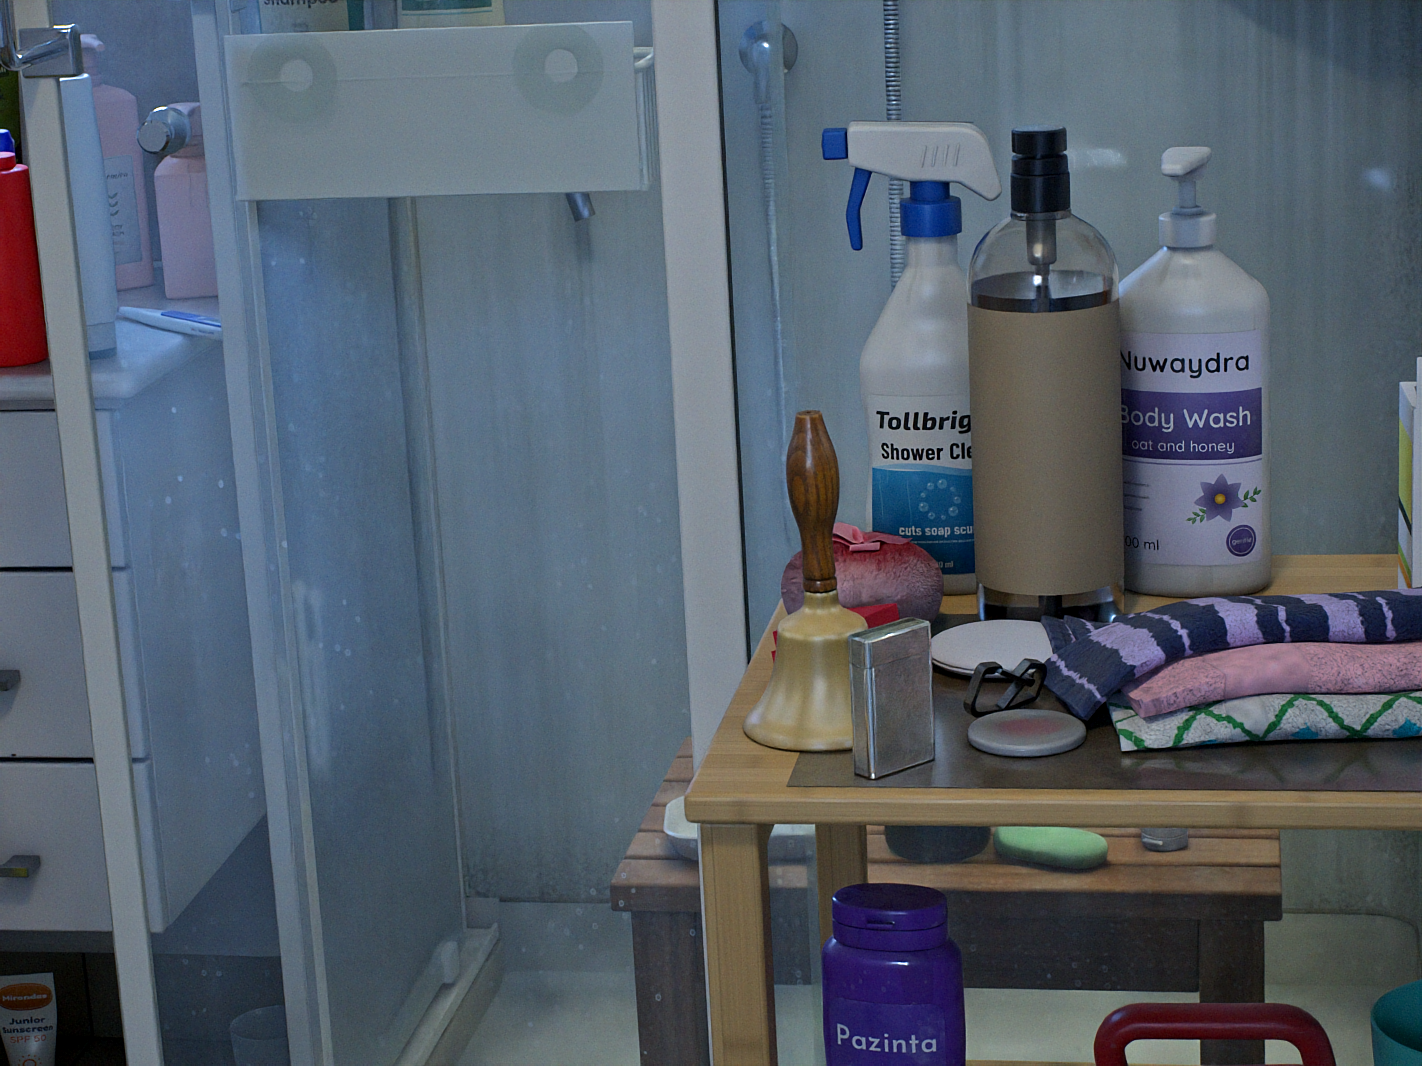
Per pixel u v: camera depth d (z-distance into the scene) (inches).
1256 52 106.78
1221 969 82.41
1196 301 65.33
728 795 56.76
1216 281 65.44
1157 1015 68.56
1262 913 81.43
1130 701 59.09
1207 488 66.27
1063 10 107.48
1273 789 55.36
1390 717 57.27
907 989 60.94
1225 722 57.48
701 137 73.10
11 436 97.92
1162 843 84.28
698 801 56.83
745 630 76.35
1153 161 108.35
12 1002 116.30
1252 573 66.90
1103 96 108.04
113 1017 124.07
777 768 57.91
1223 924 82.06
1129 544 67.36
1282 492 110.72
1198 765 56.78
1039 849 83.43
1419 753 56.79
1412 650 58.30
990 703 60.85
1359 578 67.93
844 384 112.32
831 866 72.77
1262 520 66.78
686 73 72.76
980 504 64.88
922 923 60.71
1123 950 83.06
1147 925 82.76
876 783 56.74
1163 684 58.34
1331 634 58.87
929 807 56.12
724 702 76.79
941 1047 61.27
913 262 66.92
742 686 62.81
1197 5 106.68
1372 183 107.30
